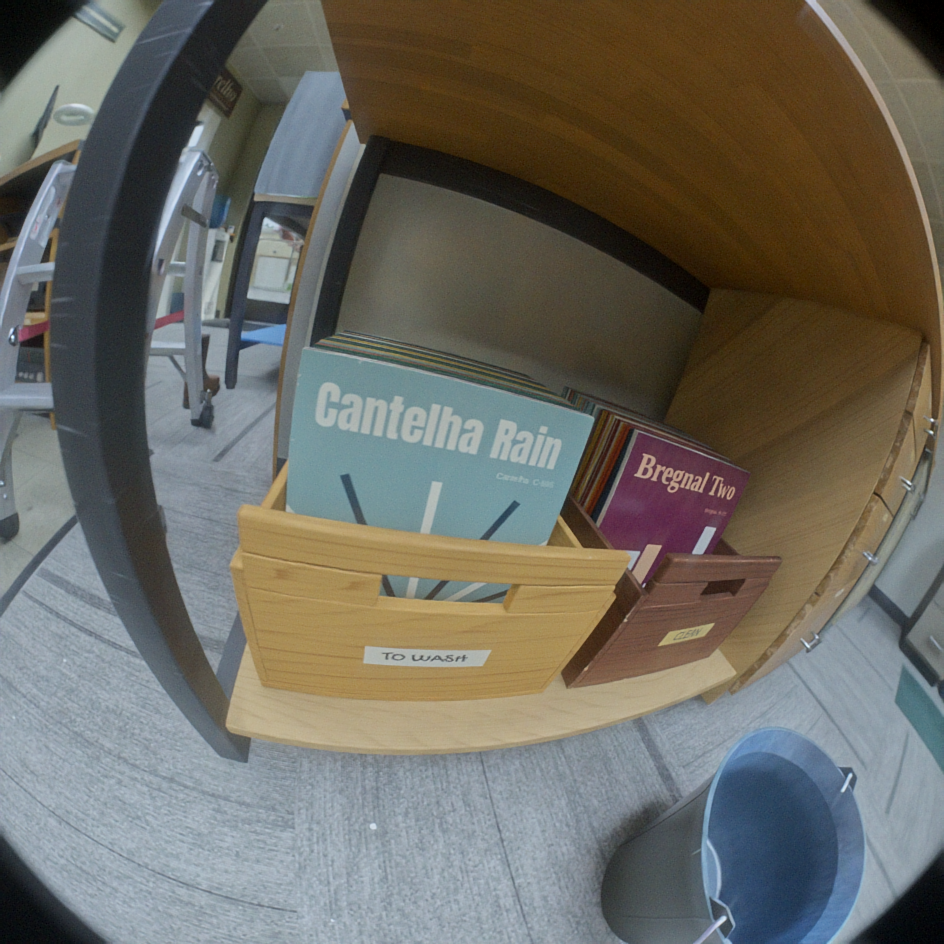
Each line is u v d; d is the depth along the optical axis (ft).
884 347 0.857
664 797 1.039
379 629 0.836
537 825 0.916
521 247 2.110
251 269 3.575
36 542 0.876
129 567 0.367
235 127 5.814
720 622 1.375
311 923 0.301
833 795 0.384
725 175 0.825
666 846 0.523
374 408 1.018
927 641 1.656
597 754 1.303
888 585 3.703
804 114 0.284
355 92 0.897
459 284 2.160
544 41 0.490
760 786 0.701
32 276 0.573
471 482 1.194
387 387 1.004
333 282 1.737
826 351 1.251
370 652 0.876
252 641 0.776
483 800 1.007
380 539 0.708
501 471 1.206
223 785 0.674
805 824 0.391
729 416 1.998
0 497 0.622
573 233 1.888
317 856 0.583
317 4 2.052
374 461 1.082
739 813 0.703
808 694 1.687
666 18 0.239
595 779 1.161
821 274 0.997
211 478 2.347
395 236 1.923
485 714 1.093
